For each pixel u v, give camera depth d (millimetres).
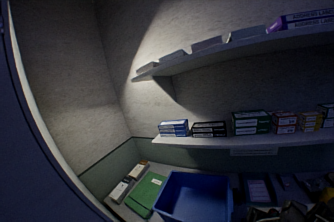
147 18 488
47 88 406
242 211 345
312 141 173
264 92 376
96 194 572
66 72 502
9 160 87
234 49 230
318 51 197
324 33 96
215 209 403
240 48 224
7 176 78
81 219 169
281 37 149
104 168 680
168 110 667
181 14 408
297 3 172
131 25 549
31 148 125
